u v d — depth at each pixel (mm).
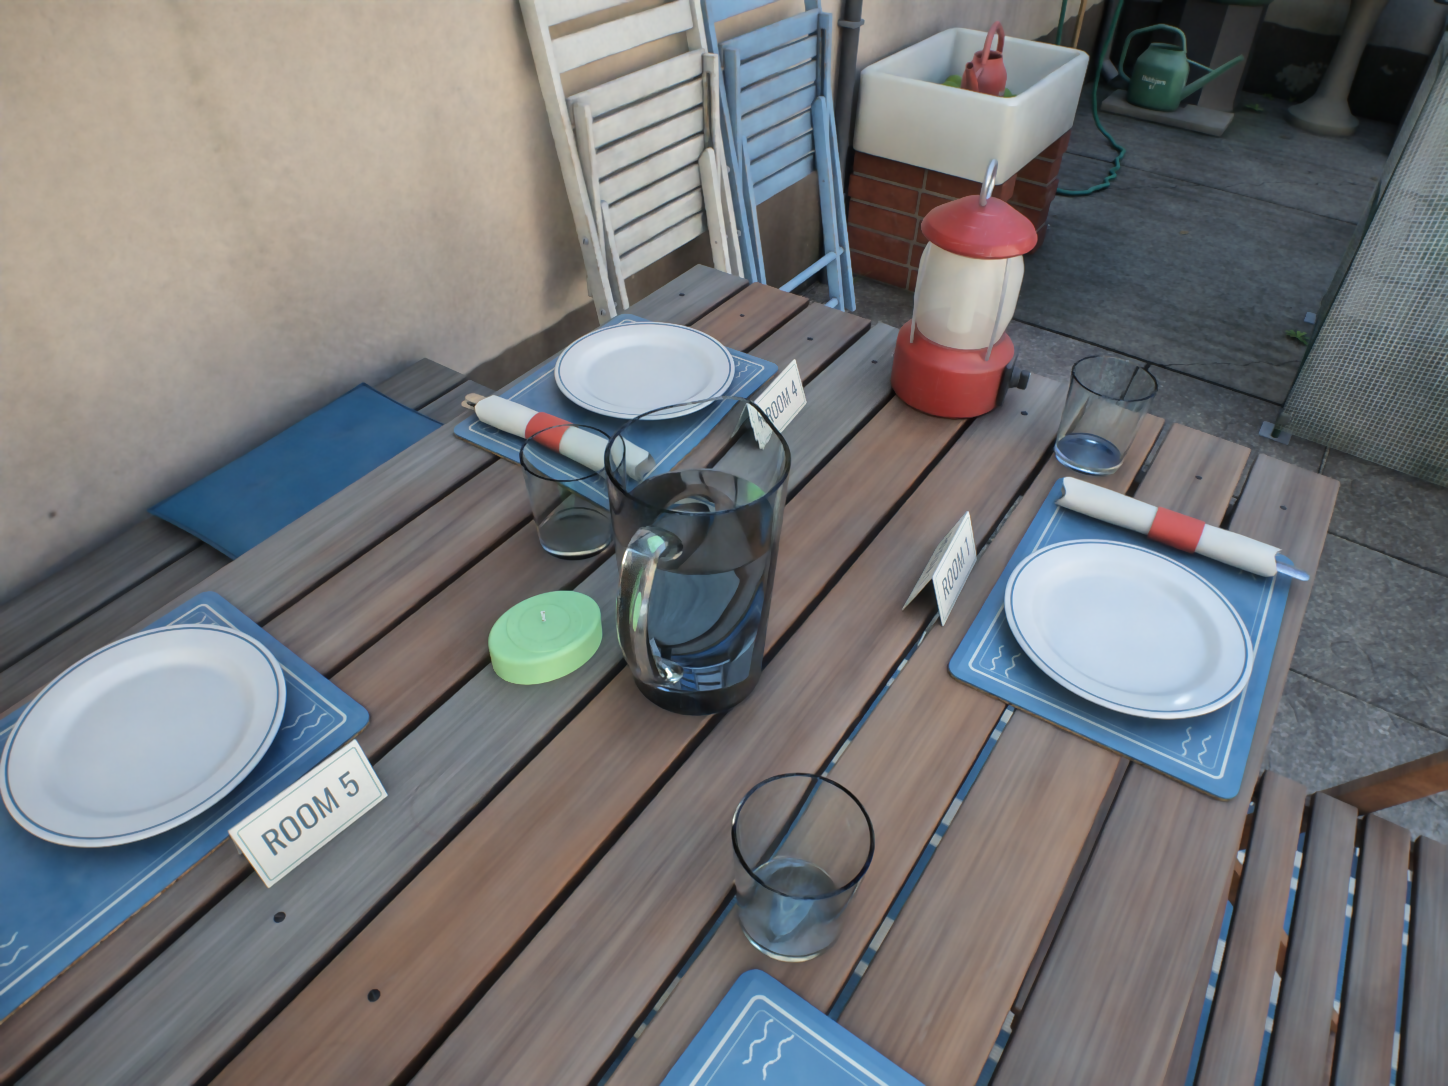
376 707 679
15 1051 497
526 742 660
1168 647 717
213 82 1133
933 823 617
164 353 1223
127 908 556
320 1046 506
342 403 1414
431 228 1516
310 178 1299
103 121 1046
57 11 962
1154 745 659
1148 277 2854
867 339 1078
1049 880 587
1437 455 2030
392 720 671
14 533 1147
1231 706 685
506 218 1647
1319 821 946
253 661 680
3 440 1094
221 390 1316
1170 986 537
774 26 1915
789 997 527
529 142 1618
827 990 535
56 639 1105
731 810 623
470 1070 500
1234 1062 772
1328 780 1513
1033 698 689
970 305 883
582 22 1605
